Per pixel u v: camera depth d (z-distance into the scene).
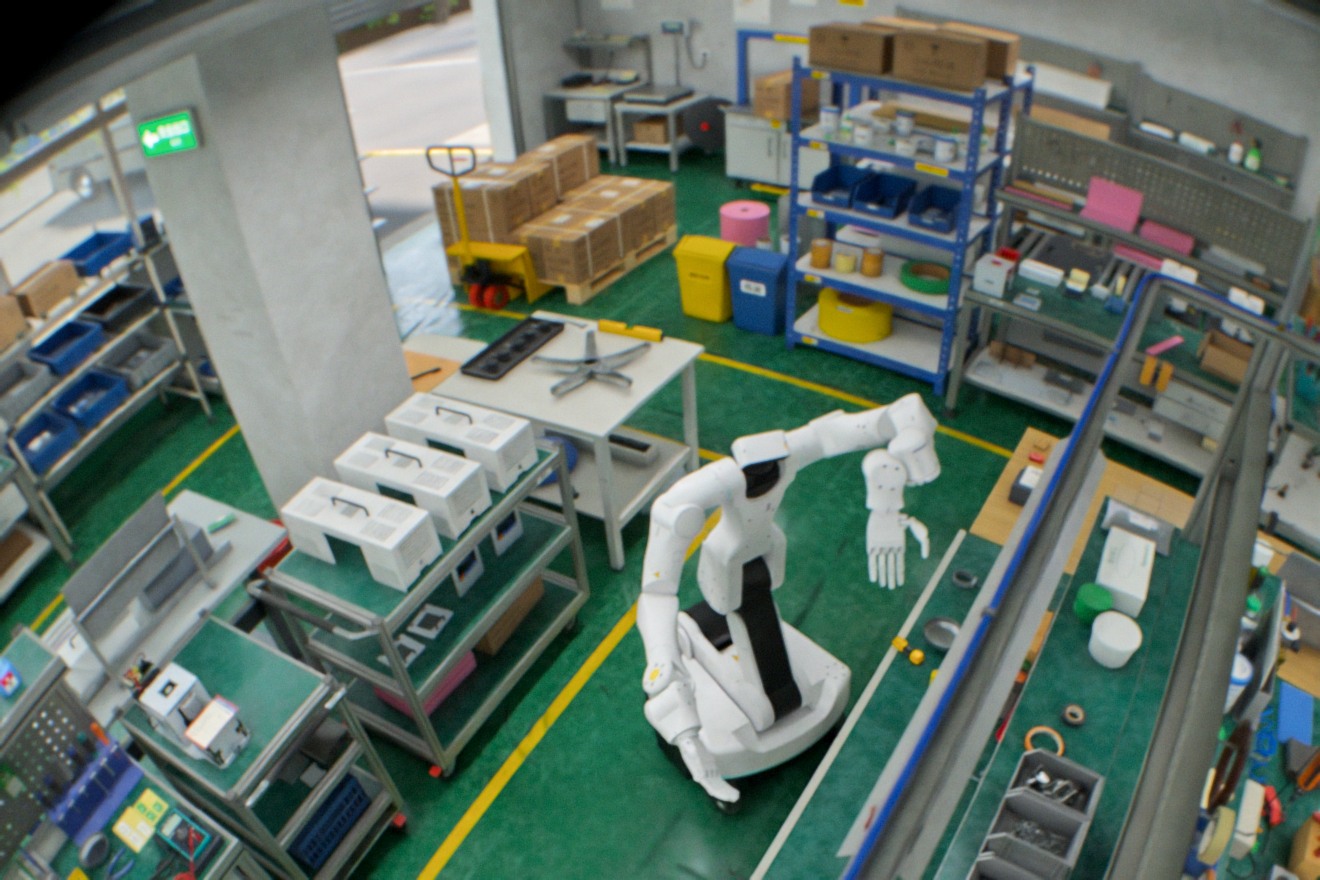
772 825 3.092
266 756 2.302
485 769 3.220
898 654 2.429
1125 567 2.051
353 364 2.772
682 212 5.653
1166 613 2.063
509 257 4.502
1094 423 1.311
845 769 2.250
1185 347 3.449
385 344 2.854
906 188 3.615
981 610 1.080
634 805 3.137
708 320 4.742
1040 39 4.231
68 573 3.936
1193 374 3.323
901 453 1.769
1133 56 4.021
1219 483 1.969
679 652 2.175
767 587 2.594
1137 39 3.884
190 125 1.667
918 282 3.955
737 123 5.357
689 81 5.799
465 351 3.532
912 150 3.284
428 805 3.150
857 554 3.727
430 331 4.837
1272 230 2.870
